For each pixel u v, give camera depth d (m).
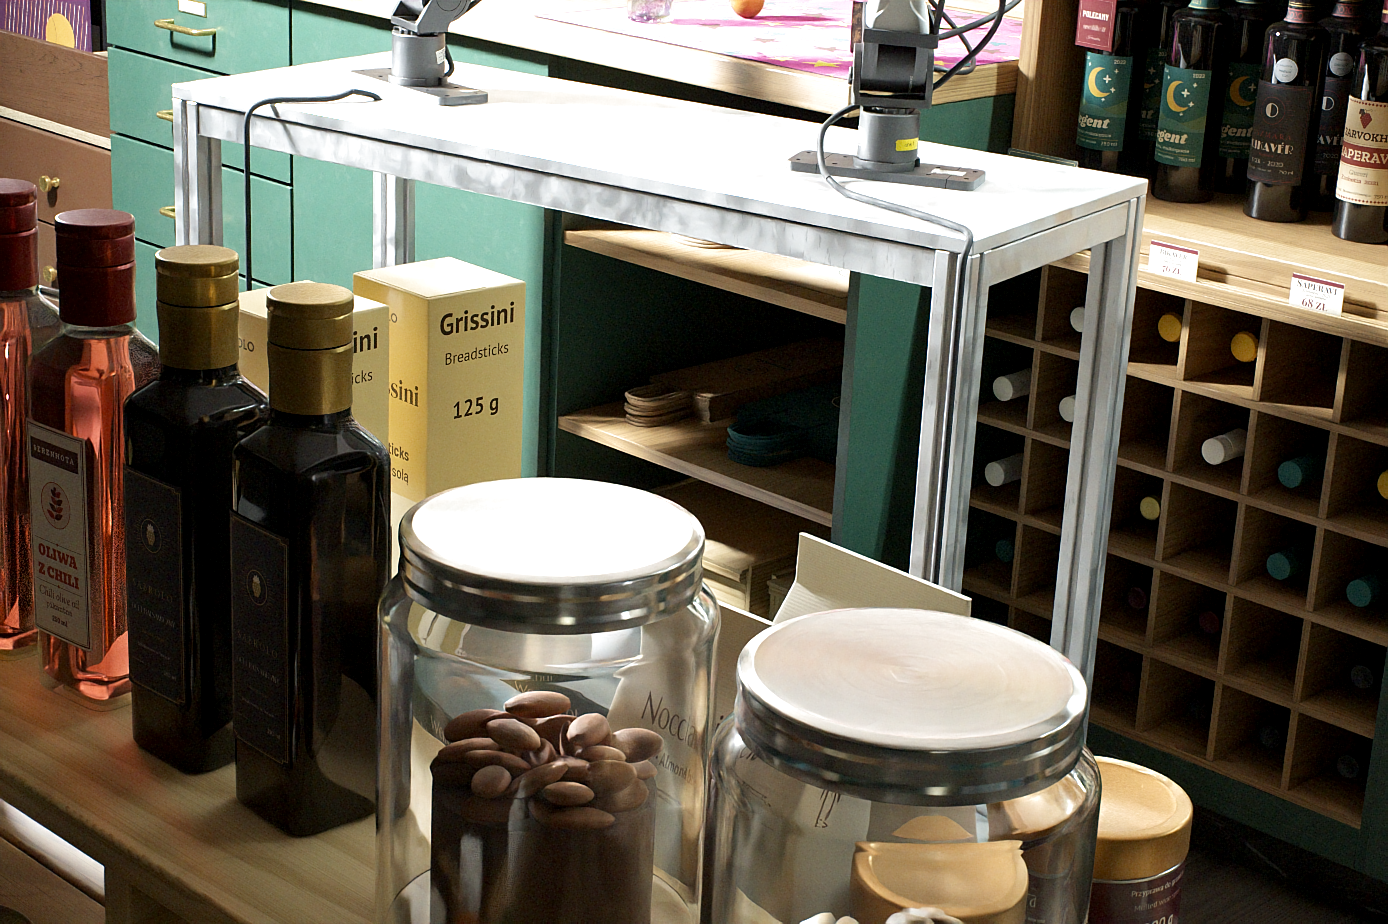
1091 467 2.608
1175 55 2.825
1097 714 2.954
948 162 2.568
